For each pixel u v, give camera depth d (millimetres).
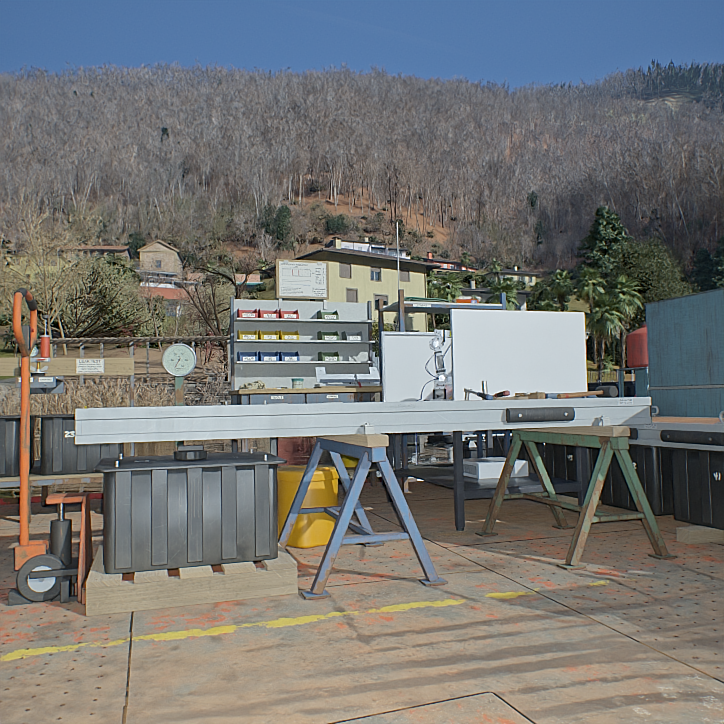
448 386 4899
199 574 2522
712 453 3410
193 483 2607
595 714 1588
